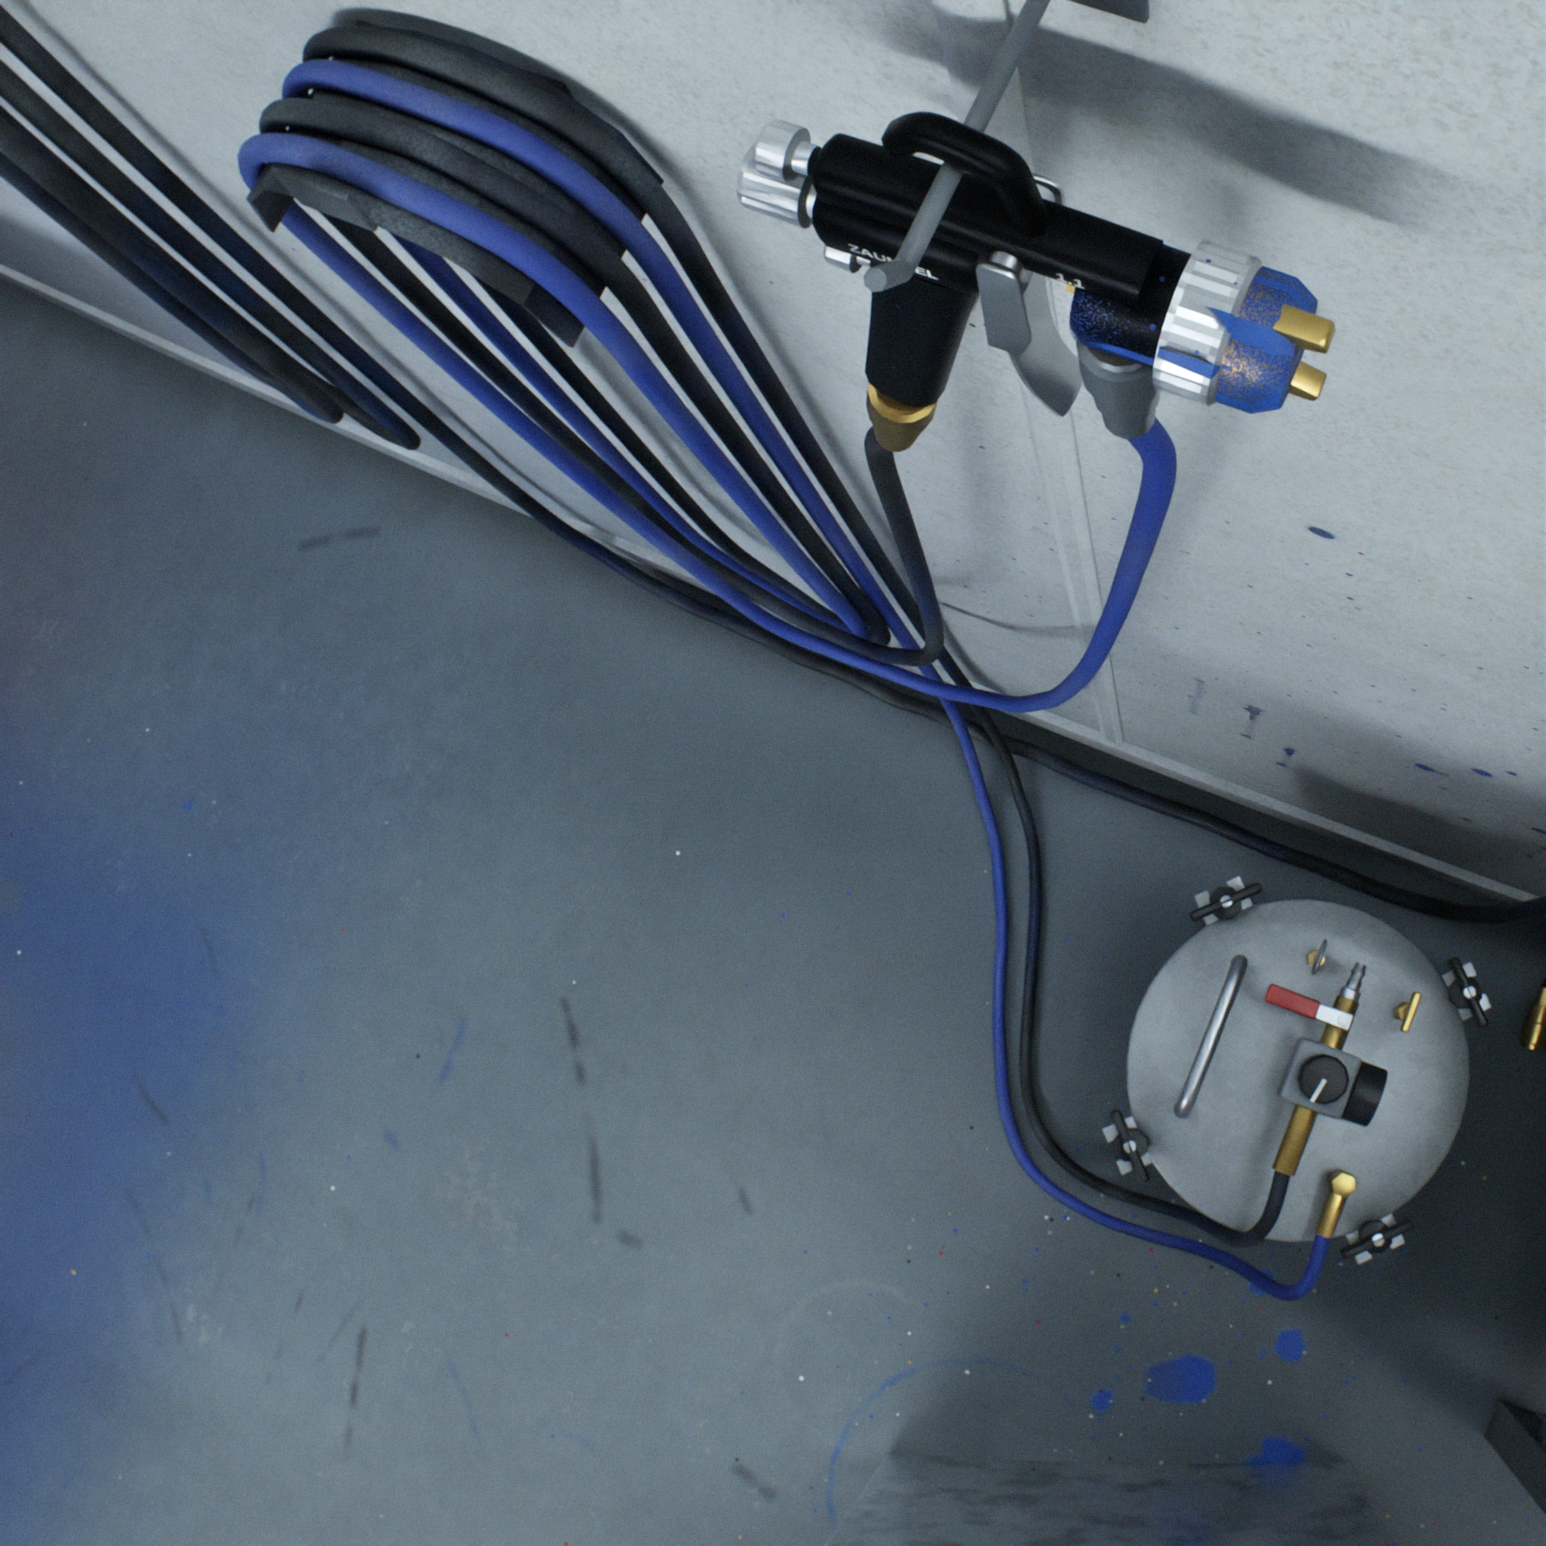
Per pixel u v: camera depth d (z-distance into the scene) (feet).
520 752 5.362
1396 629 2.804
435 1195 4.857
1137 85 1.488
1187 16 1.352
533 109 1.930
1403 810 4.410
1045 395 1.625
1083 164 1.675
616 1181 4.872
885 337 1.617
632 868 5.220
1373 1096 3.643
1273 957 4.017
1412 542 2.358
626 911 5.172
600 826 5.270
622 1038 5.030
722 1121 4.935
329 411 3.958
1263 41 1.343
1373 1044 3.928
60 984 5.099
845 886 5.184
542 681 5.444
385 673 5.468
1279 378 1.324
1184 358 1.326
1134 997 5.039
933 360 1.635
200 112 2.737
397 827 5.281
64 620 5.571
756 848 5.233
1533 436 1.857
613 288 2.068
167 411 5.851
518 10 1.834
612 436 3.909
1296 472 2.278
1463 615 2.584
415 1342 4.688
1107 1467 4.488
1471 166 1.393
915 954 5.105
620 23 1.769
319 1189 4.861
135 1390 4.614
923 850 5.217
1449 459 2.019
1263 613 3.048
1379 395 1.924
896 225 1.365
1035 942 5.072
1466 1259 4.718
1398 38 1.264
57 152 3.544
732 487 2.705
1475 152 1.370
